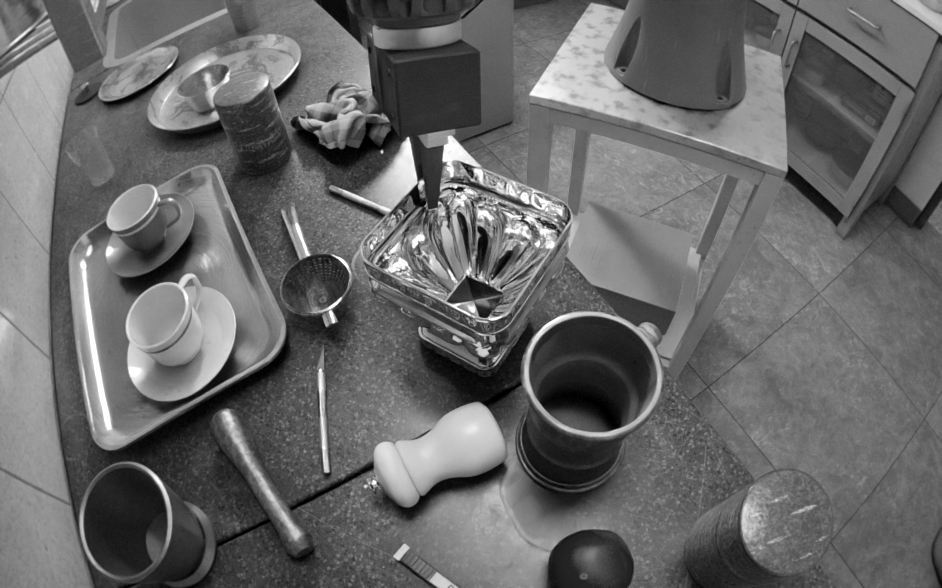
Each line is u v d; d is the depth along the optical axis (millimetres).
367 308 531
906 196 1624
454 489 429
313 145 679
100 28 173
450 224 490
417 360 498
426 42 335
